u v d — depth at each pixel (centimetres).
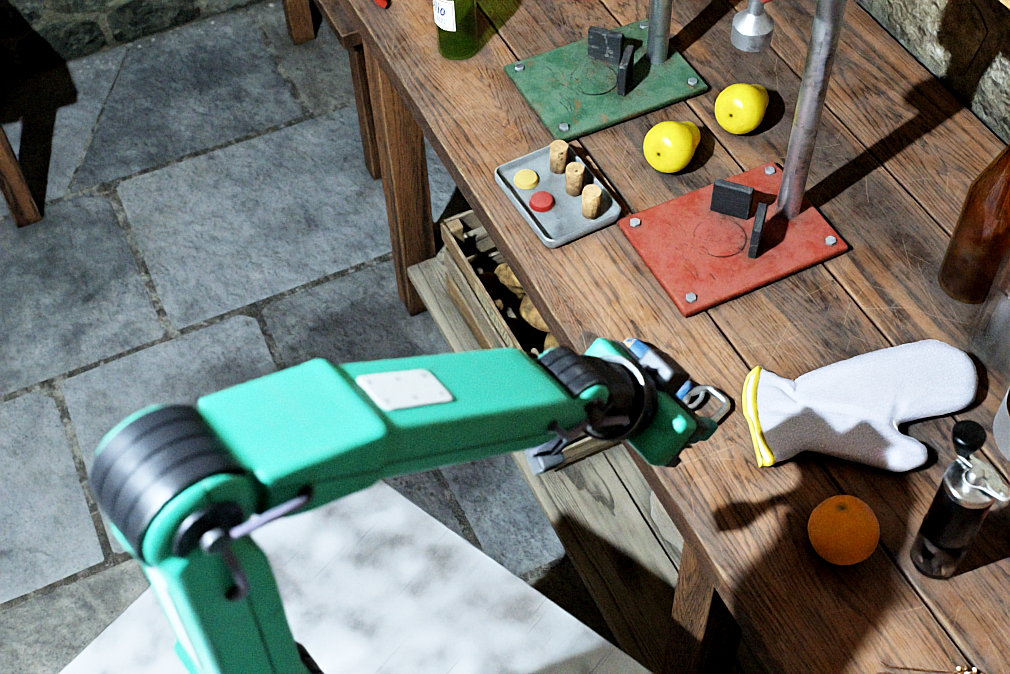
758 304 152.5
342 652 124.6
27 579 226.2
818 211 161.8
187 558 69.4
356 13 188.6
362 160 290.7
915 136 169.9
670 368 104.0
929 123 171.4
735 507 135.3
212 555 70.5
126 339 259.6
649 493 217.7
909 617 127.2
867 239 158.7
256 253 273.6
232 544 71.6
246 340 258.9
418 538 132.3
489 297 219.7
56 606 222.9
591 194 158.0
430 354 256.0
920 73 177.7
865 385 140.6
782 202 157.6
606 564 209.4
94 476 69.8
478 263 243.3
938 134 170.0
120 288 268.1
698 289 152.4
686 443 104.5
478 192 164.8
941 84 176.2
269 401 75.1
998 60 165.2
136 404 249.5
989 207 161.6
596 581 207.5
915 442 136.8
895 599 128.5
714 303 151.5
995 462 138.4
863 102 174.2
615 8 187.8
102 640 125.8
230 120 299.7
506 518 232.4
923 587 129.2
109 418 247.5
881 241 158.4
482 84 177.8
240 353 256.8
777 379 142.2
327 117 299.8
